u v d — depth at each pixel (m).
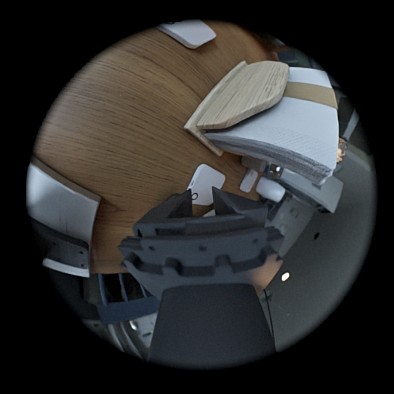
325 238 1.171
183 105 0.076
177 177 0.121
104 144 0.053
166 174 0.110
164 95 0.060
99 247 0.085
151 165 0.093
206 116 0.078
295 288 1.017
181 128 0.091
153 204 0.118
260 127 0.054
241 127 0.066
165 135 0.085
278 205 4.378
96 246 0.081
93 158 0.051
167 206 0.063
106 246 0.093
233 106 0.057
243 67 0.059
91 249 0.075
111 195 0.078
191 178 0.135
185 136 0.098
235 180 0.207
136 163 0.082
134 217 0.108
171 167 0.109
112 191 0.077
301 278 1.114
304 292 0.671
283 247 3.666
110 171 0.068
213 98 0.077
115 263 0.115
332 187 0.766
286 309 0.664
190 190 0.112
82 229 0.053
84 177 0.051
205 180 0.139
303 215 3.296
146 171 0.093
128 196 0.092
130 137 0.066
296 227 3.447
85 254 0.053
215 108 0.072
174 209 0.058
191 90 0.069
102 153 0.055
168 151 0.097
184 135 0.097
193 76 0.058
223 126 0.066
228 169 0.174
